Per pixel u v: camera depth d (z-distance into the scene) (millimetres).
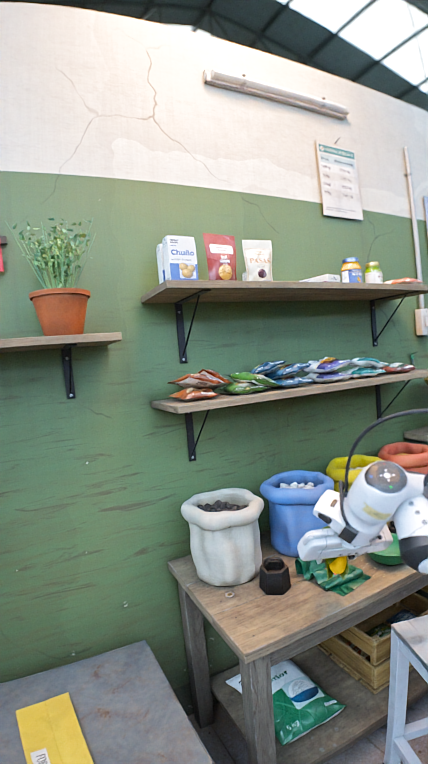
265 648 840
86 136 1117
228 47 1316
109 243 1160
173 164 1240
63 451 1117
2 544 1047
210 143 1296
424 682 1174
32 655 1080
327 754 975
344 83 1564
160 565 1255
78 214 1117
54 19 1050
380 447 1684
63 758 711
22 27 1011
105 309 1160
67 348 1080
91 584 1158
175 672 1285
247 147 1360
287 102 1420
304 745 1008
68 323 976
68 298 962
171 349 1254
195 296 1139
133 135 1179
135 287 1198
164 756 728
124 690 922
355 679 1237
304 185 1473
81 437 1139
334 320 1552
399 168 1714
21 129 1035
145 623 1235
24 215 1052
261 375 1203
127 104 1166
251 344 1385
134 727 807
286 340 1451
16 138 1031
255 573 1115
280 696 1118
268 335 1416
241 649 832
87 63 1105
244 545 1089
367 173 1622
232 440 1361
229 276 1172
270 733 880
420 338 1786
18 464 1064
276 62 1409
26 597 1075
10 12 989
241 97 1344
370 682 1176
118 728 805
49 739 761
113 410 1178
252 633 883
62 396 1113
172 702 878
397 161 1708
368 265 1429
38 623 1089
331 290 1274
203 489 1316
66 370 1110
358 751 1093
